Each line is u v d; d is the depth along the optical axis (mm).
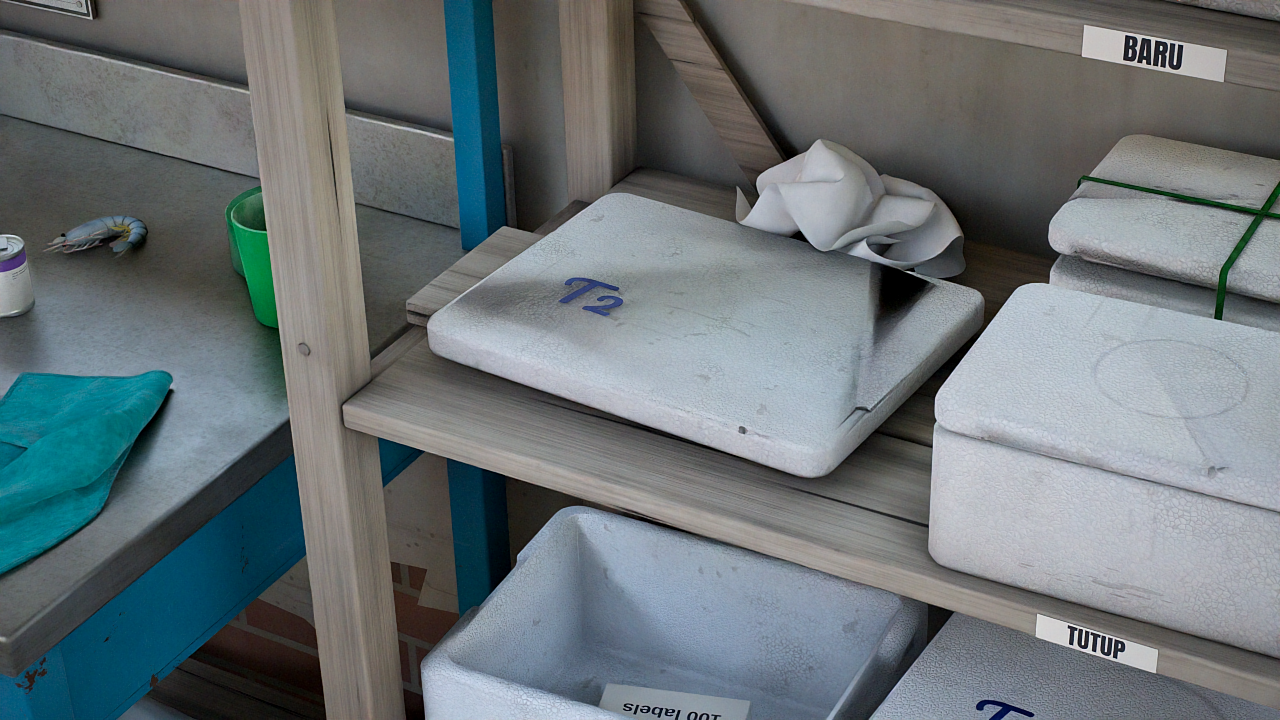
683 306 1641
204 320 1917
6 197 2124
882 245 1752
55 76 2216
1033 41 1207
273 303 1885
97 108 2207
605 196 1793
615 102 1862
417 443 1587
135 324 1915
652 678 1936
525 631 1870
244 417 1785
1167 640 1356
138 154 2196
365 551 1687
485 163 1956
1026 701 1652
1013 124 1755
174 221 2074
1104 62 1693
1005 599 1394
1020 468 1356
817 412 1514
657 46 1887
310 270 1556
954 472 1380
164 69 2143
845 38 1794
